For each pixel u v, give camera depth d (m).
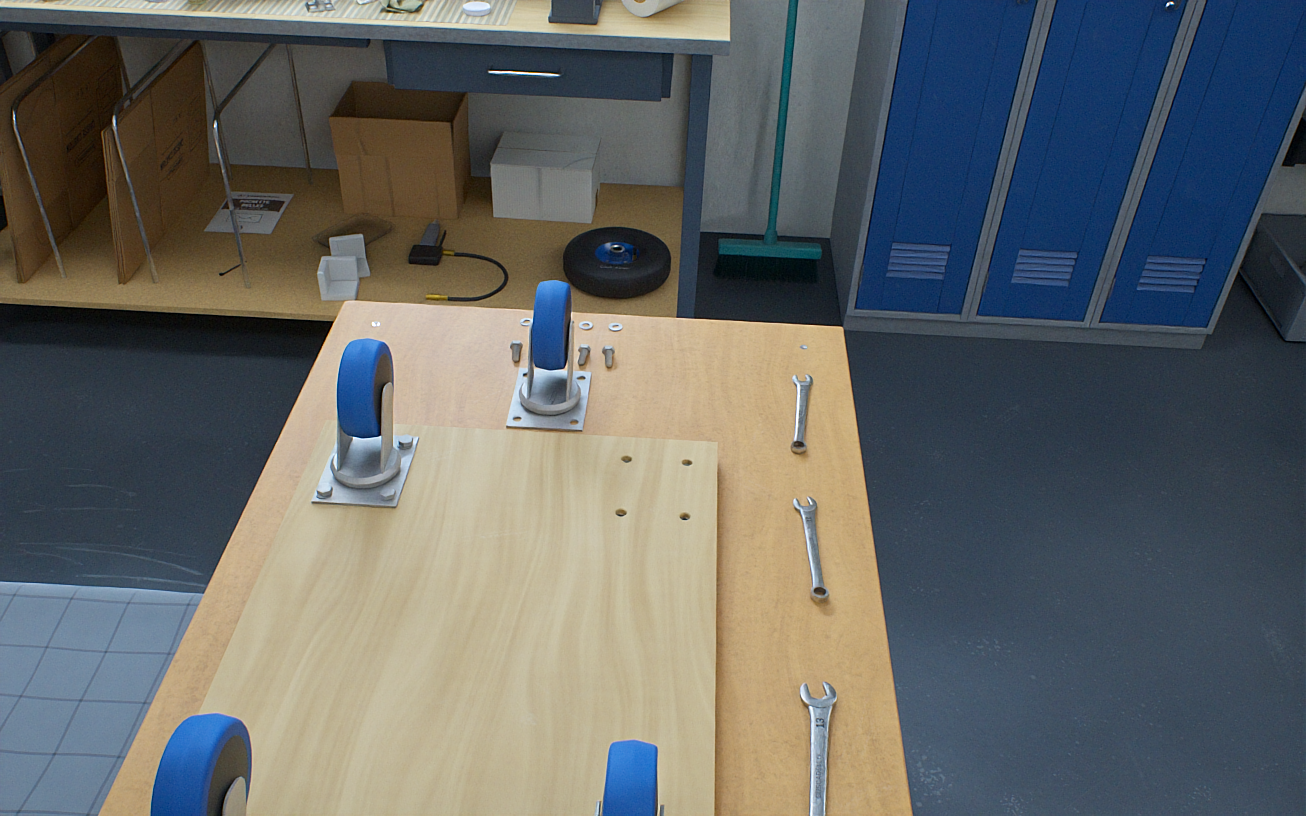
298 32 2.252
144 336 2.903
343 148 2.974
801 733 0.944
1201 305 2.879
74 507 2.412
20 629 1.446
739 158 3.247
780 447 1.231
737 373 1.333
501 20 2.265
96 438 2.588
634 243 2.878
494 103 3.186
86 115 2.937
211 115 3.256
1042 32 2.481
